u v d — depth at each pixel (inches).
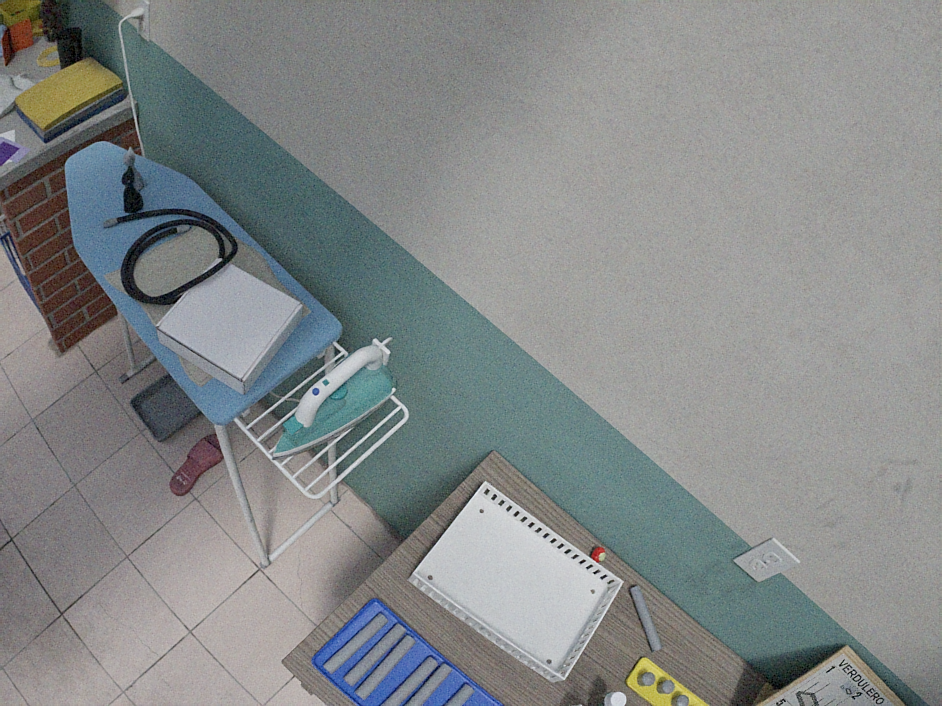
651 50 24.89
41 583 58.17
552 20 26.93
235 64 44.11
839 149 21.94
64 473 66.54
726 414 33.76
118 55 56.62
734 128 24.61
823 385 28.52
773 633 41.51
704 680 43.78
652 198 29.39
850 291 25.00
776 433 32.09
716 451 35.75
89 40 59.88
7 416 67.26
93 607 59.25
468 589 43.55
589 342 37.63
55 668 53.33
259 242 57.18
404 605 41.79
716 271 29.33
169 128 57.19
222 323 44.90
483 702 39.05
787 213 25.18
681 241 29.70
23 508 62.05
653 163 28.25
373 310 50.80
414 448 59.97
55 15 58.38
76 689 53.00
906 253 22.18
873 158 21.11
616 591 44.25
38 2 61.67
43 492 64.19
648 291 32.73
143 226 49.94
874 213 22.34
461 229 39.11
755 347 30.16
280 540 71.54
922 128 18.95
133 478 69.57
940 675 31.84
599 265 33.88
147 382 77.01
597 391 39.55
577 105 28.98
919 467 26.66
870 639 34.99
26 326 74.86
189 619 62.72
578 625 44.04
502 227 36.84
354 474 74.26
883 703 35.05
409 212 41.28
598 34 25.98
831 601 35.76
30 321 75.48
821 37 19.75
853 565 32.95
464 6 29.30
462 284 42.02
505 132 32.67
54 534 62.03
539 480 49.46
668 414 36.69
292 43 38.76
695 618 46.83
